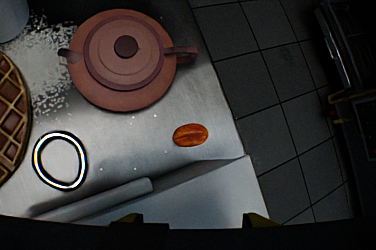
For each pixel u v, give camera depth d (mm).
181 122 323
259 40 1460
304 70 1532
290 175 1419
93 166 290
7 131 254
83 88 268
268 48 1473
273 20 1510
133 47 259
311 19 1612
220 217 227
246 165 240
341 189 1528
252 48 1439
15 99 256
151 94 287
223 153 334
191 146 314
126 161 300
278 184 1391
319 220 1453
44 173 265
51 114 282
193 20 344
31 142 273
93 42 259
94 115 296
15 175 264
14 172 264
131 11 292
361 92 1164
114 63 260
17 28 264
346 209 1528
